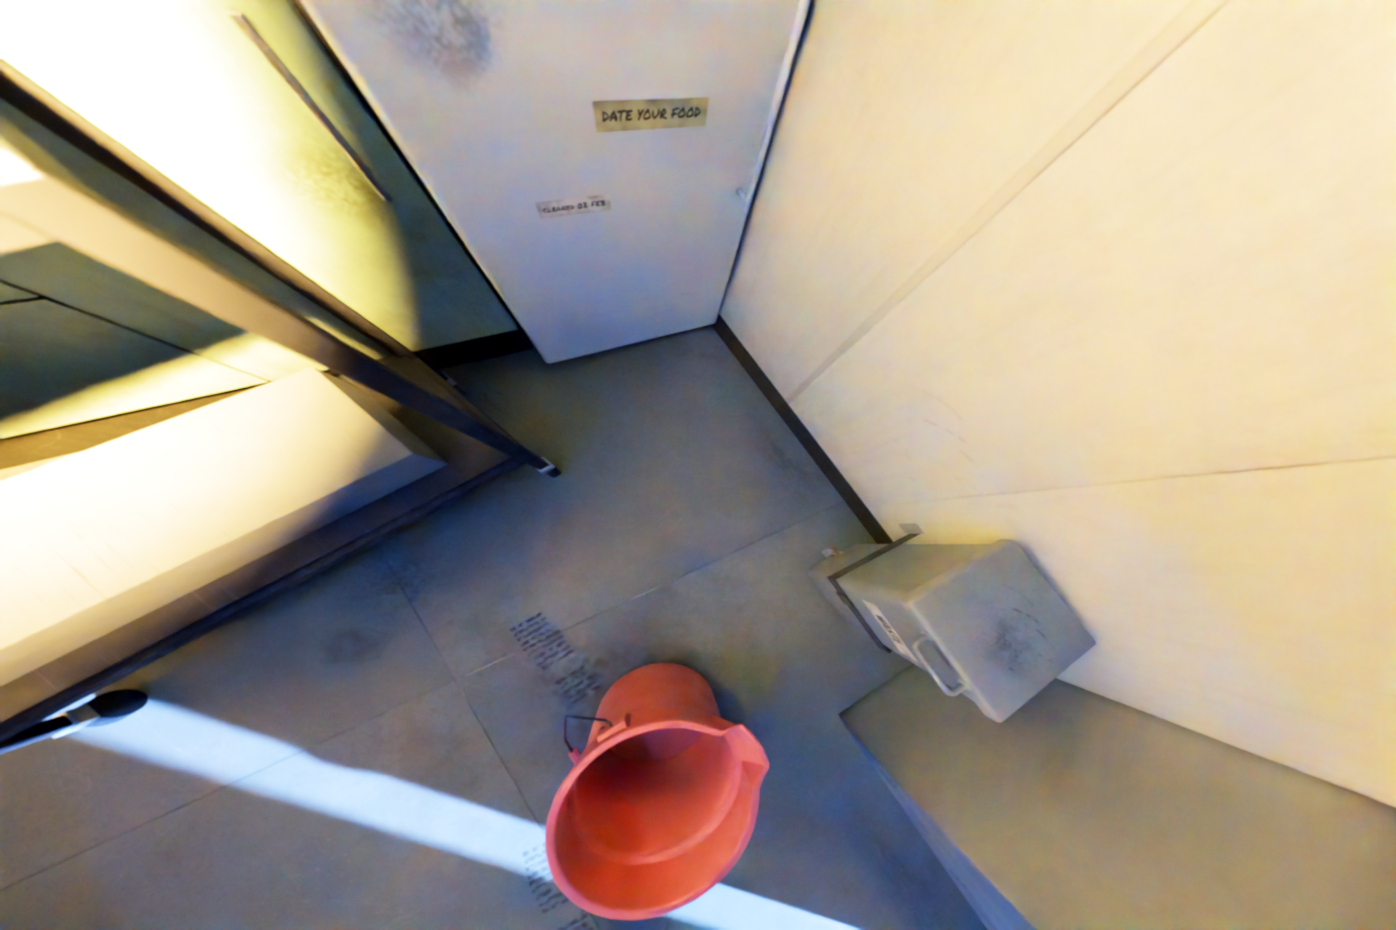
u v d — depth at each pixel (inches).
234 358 23.52
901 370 24.36
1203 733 21.13
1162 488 16.10
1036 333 16.73
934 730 28.60
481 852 26.82
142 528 18.49
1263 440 12.86
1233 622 16.75
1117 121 11.60
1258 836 16.36
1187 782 19.23
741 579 36.33
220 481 19.70
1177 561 17.23
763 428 41.59
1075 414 17.28
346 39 12.24
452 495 25.93
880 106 16.75
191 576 19.83
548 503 34.50
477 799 27.59
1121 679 23.78
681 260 29.38
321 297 20.39
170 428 19.88
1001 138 14.03
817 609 37.10
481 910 25.98
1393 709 14.00
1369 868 14.37
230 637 27.19
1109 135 11.88
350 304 23.06
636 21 14.63
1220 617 17.07
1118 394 15.51
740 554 37.01
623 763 29.30
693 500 37.54
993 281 16.97
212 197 15.67
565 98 16.14
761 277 31.12
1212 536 15.60
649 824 24.07
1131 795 19.63
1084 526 20.01
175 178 14.69
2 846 22.37
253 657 27.15
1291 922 13.88
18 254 15.02
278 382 21.60
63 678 19.12
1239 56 9.47
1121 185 12.26
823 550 38.89
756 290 32.77
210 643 26.87
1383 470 11.19
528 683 30.27
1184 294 12.47
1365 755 15.51
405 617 29.76
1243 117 9.88
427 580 30.78
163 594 19.77
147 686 25.58
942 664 21.59
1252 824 16.80
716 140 20.77
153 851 23.57
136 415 27.14
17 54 10.91
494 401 36.08
